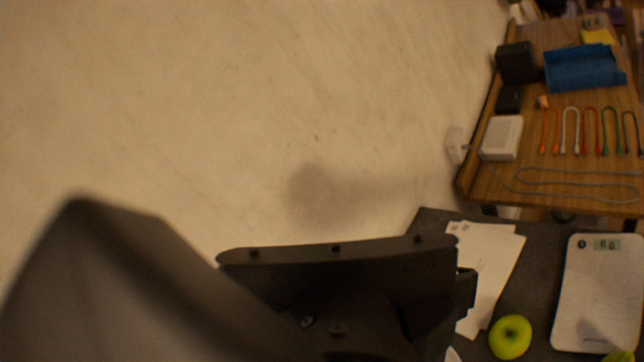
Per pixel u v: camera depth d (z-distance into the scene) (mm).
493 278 462
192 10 386
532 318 359
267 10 462
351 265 126
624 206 423
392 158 661
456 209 869
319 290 124
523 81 962
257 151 467
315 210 538
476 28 985
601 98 646
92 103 313
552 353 290
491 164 837
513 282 433
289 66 494
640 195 396
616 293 256
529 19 1568
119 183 342
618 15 1080
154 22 354
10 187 240
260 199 473
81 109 304
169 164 385
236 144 445
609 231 340
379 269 125
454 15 866
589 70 747
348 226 588
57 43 269
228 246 441
